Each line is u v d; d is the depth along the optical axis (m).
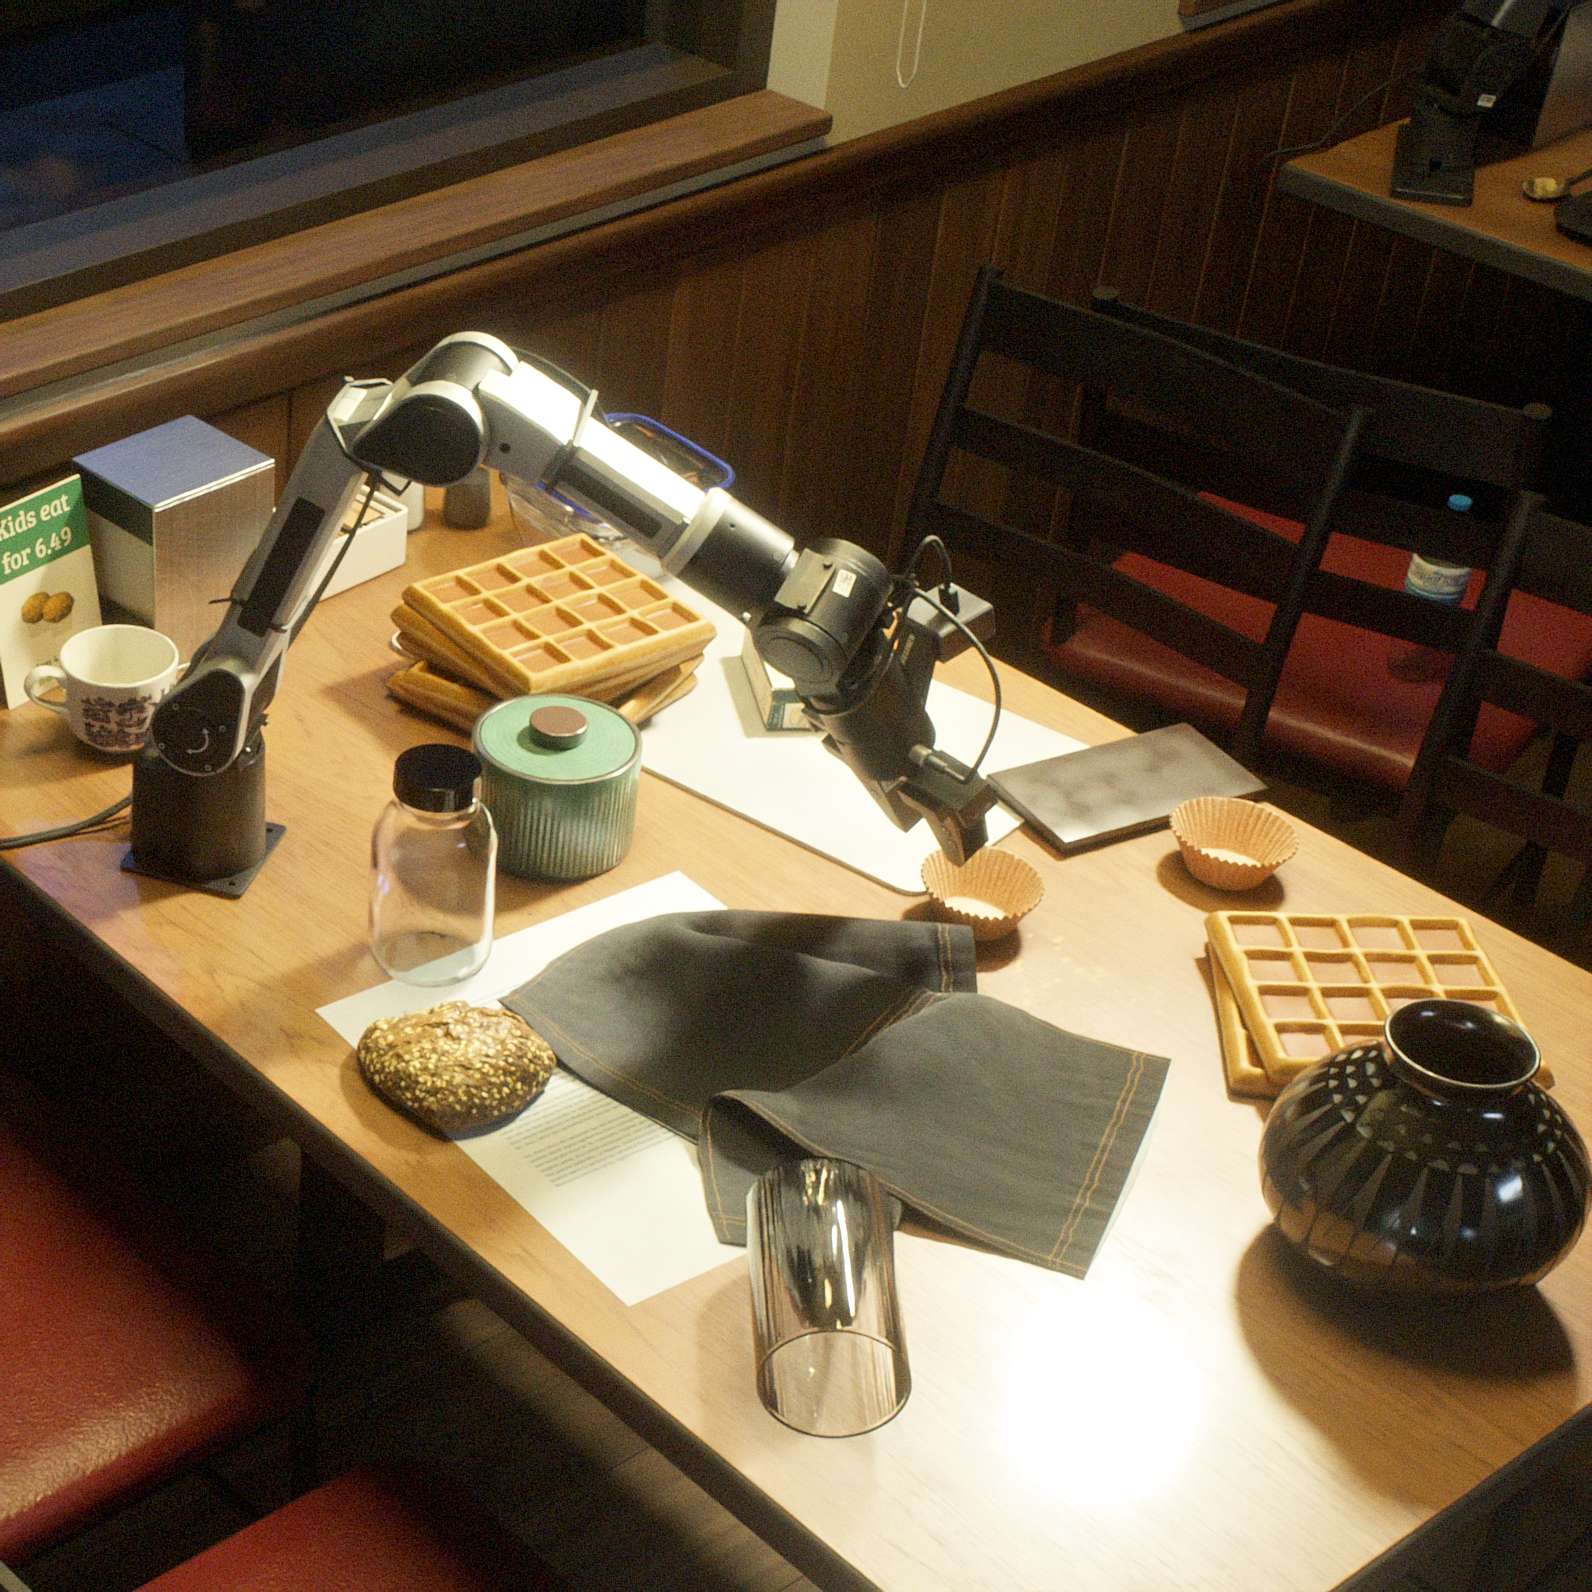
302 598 1.891
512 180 2.550
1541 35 2.969
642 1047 1.842
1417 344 3.475
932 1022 1.793
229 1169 2.879
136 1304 2.035
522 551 2.208
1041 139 2.875
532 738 1.990
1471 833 3.304
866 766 1.816
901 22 2.682
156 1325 2.018
